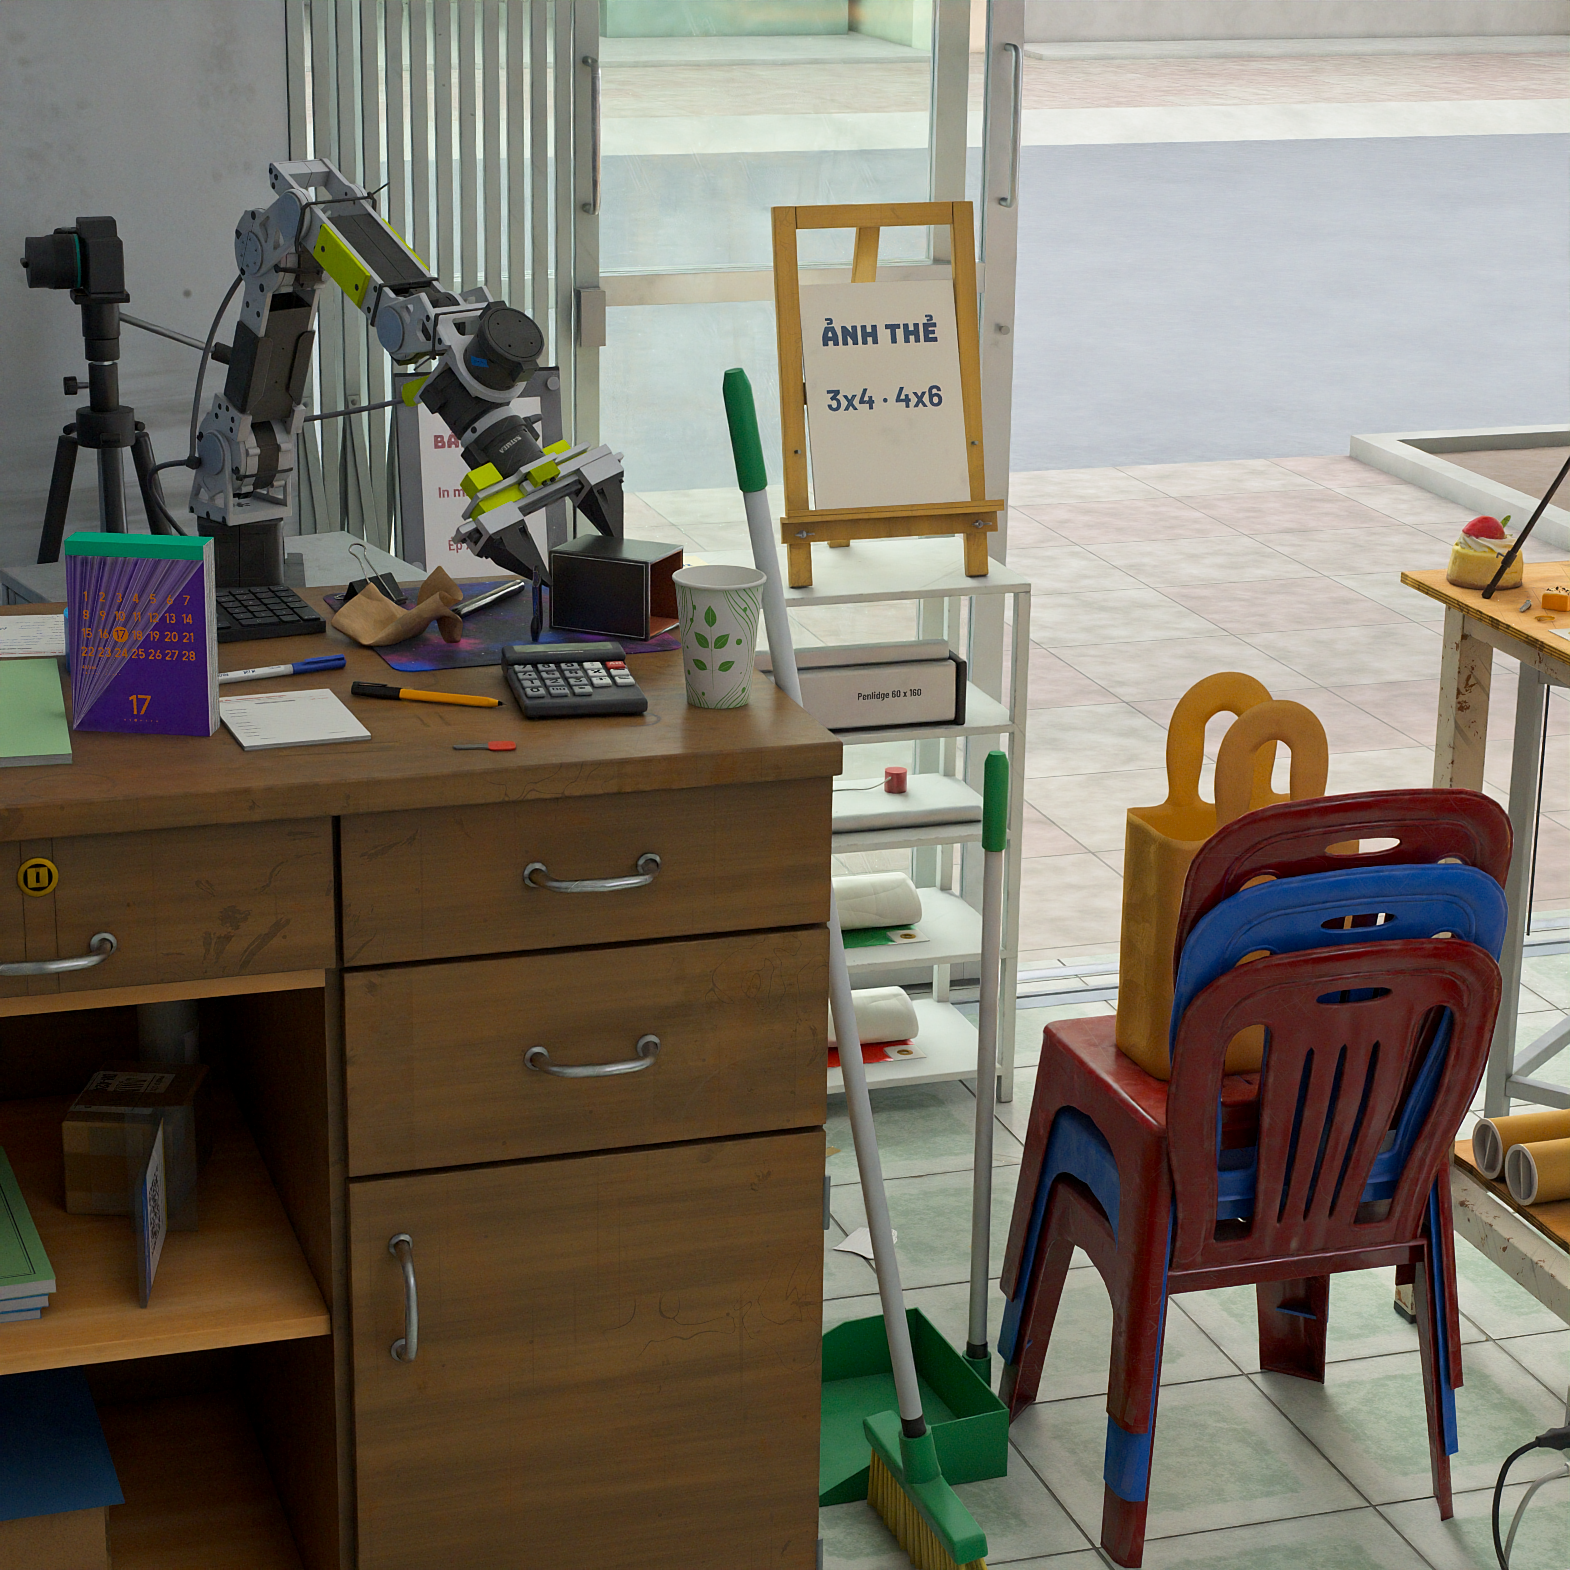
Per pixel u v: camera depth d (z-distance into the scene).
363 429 4.289
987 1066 3.498
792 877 2.879
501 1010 2.833
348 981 2.785
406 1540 2.947
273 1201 3.115
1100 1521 3.423
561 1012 2.850
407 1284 2.833
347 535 3.785
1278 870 3.111
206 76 4.115
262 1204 3.109
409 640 3.124
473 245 4.268
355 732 2.828
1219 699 3.381
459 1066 2.836
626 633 3.136
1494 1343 3.816
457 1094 2.843
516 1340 2.924
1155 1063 3.358
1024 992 4.846
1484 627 3.575
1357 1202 3.309
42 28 4.043
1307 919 3.125
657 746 2.817
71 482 4.078
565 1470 2.975
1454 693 3.645
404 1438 2.919
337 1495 2.936
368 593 3.128
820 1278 2.997
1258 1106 3.259
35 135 4.075
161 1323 2.876
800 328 4.185
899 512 4.206
